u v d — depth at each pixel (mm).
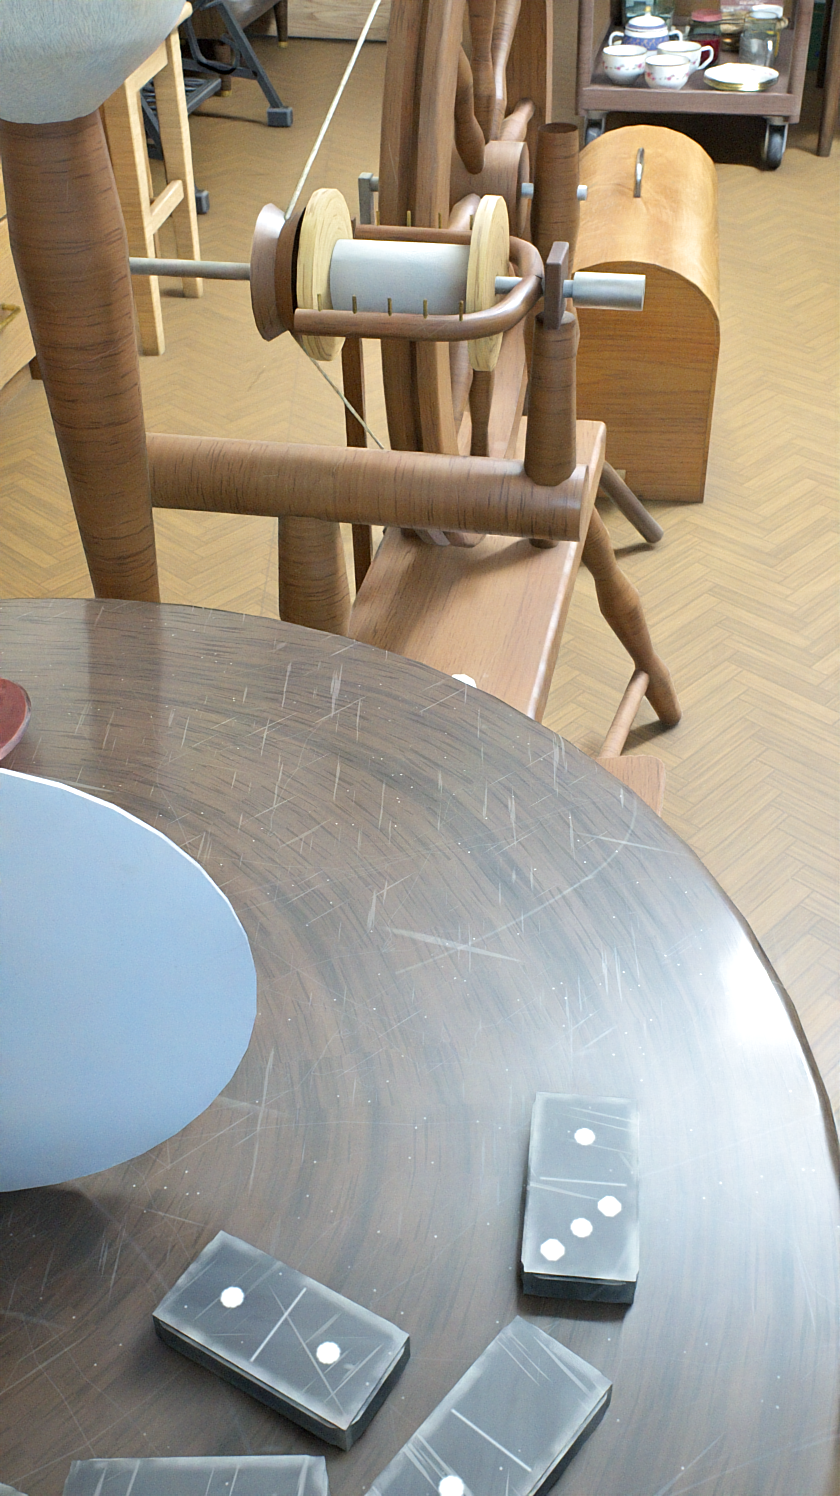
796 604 1689
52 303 508
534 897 402
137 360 542
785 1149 335
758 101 2869
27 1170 327
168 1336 297
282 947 389
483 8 909
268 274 563
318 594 655
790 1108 344
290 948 389
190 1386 293
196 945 291
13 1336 303
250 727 466
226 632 509
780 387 2152
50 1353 300
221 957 294
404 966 383
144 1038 305
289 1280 303
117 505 559
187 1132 342
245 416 2113
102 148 490
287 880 409
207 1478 271
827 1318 302
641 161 1888
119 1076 312
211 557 1801
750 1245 316
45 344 520
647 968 380
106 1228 323
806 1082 350
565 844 419
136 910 284
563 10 4153
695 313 1738
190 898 283
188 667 493
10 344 2053
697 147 2138
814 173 2941
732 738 1494
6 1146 321
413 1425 286
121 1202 328
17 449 2044
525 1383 284
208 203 2819
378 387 2181
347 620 675
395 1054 360
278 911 400
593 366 1796
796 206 2785
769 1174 330
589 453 1249
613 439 1850
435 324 531
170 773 448
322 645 502
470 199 942
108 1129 321
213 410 2131
